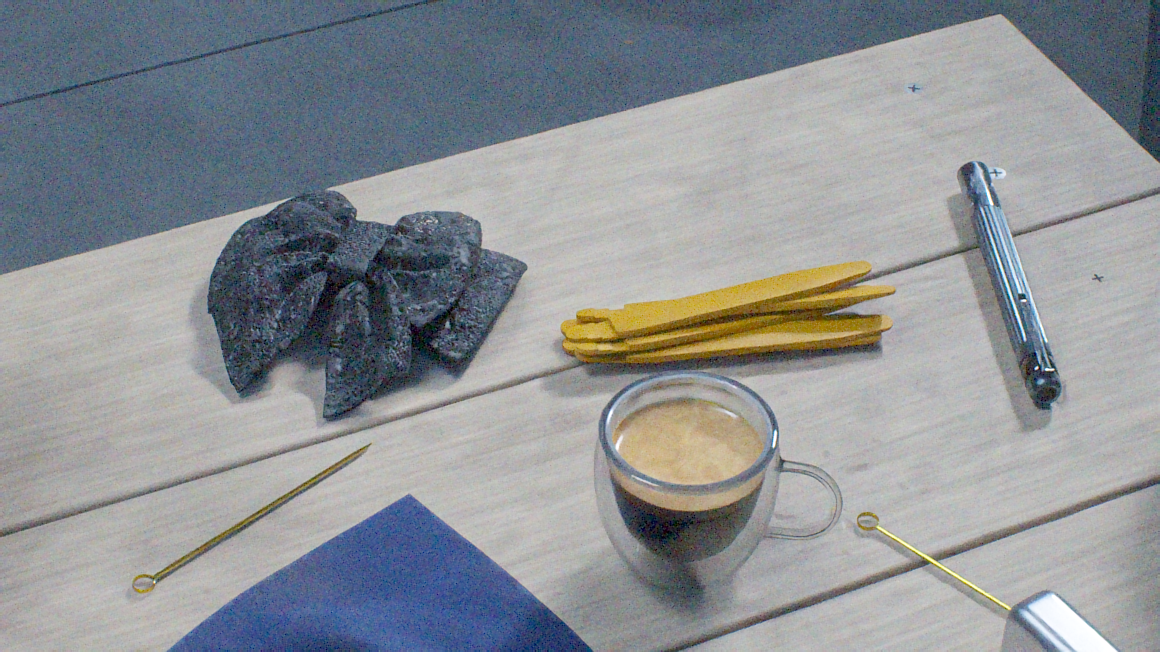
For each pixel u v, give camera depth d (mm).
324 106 2550
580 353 928
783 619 833
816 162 1039
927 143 1050
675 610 836
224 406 917
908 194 1021
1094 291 972
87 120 2530
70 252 2358
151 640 824
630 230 1002
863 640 826
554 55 2625
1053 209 1014
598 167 1035
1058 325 955
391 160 2476
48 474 888
